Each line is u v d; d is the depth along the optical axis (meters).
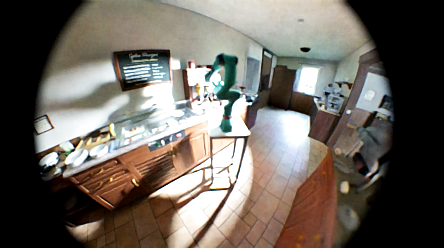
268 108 4.424
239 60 2.255
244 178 1.424
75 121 0.679
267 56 3.141
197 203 1.100
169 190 1.233
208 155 1.685
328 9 0.540
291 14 0.920
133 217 0.826
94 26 0.504
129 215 0.833
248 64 3.253
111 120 1.001
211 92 1.799
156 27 0.944
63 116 0.564
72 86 0.570
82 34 0.457
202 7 1.031
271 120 3.257
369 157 0.306
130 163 0.812
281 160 1.681
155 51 1.066
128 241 0.585
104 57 0.715
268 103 4.701
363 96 1.953
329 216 0.292
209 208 1.045
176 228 0.814
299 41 1.769
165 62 1.223
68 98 0.569
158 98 1.370
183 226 0.842
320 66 2.695
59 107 0.513
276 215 0.890
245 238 0.727
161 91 1.363
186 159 1.354
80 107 0.692
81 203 0.590
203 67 1.507
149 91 1.242
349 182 0.360
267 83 4.024
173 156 1.127
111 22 0.599
